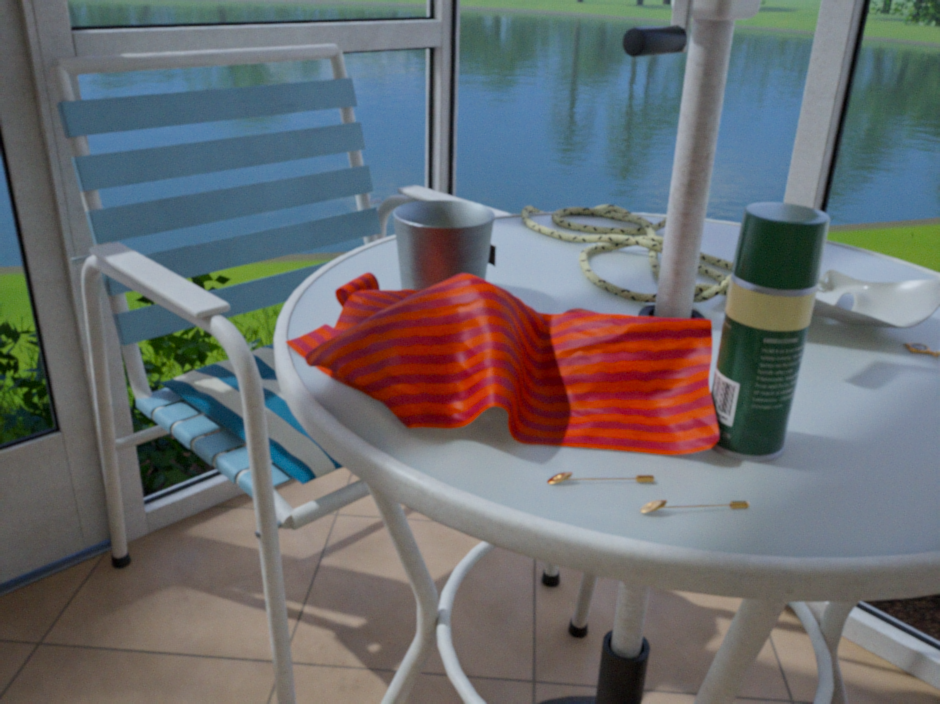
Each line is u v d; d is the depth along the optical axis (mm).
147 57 1312
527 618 1477
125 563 1562
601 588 1554
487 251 841
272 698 1302
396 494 578
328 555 1613
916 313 824
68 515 1543
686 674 1373
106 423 1405
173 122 1338
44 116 1283
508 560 1617
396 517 930
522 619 1474
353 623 1452
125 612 1458
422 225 800
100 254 1167
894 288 862
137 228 1309
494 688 1334
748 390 581
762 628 550
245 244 1431
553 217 1121
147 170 1314
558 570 1561
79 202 1359
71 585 1515
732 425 596
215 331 993
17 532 1486
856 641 1443
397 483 574
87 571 1550
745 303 563
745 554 504
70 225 1362
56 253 1379
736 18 705
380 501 920
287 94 1469
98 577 1536
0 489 1440
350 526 1696
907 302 843
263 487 1029
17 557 1501
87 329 1317
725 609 1514
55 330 1418
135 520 1622
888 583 501
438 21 1741
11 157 1287
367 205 1602
